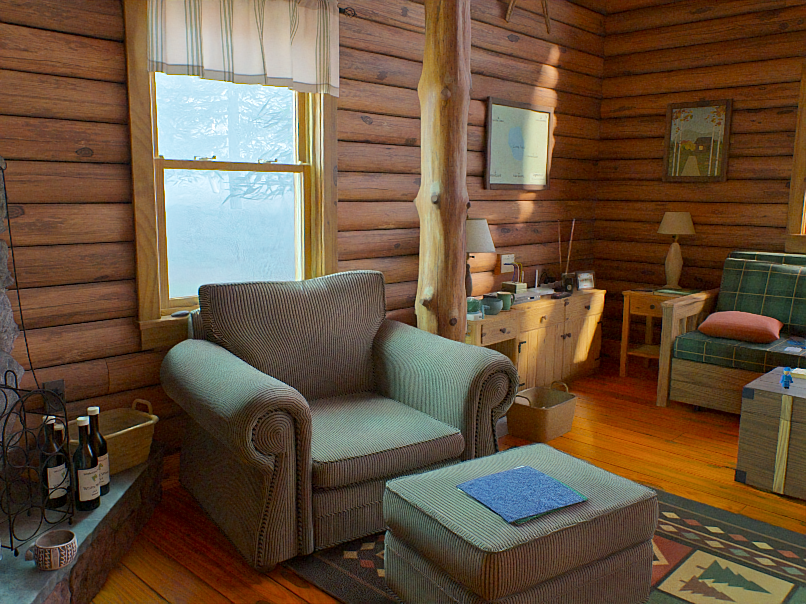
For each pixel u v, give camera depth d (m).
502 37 4.292
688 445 3.553
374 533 2.591
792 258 4.292
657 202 5.052
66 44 2.492
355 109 3.533
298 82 3.166
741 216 4.648
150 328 2.828
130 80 2.647
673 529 2.645
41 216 2.500
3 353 2.410
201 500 2.669
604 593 1.955
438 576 1.886
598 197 5.360
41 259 2.523
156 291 2.825
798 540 2.571
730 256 4.541
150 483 2.690
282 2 3.003
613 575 1.968
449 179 3.235
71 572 2.025
